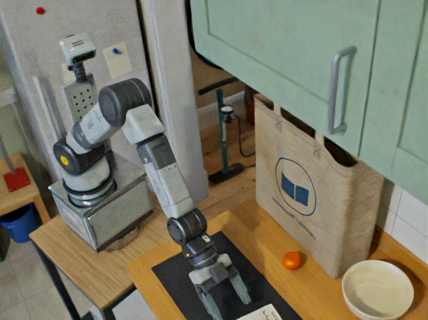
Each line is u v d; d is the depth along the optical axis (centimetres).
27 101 204.4
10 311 222.4
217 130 332.3
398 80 57.4
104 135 116.9
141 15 203.3
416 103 57.3
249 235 131.9
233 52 89.8
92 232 140.4
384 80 59.4
